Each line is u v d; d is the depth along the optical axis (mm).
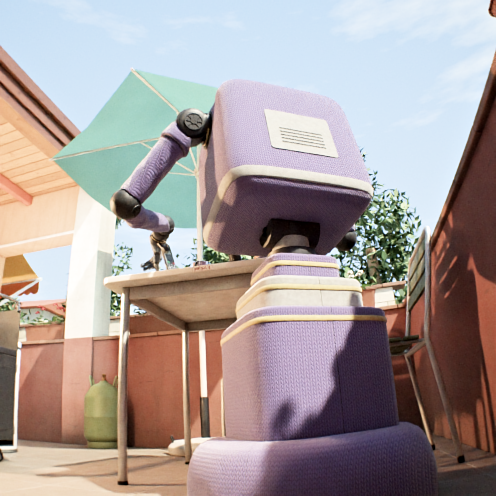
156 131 3055
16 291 5015
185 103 2693
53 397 3312
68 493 1054
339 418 799
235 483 696
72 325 3486
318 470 661
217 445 803
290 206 1042
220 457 751
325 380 822
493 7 832
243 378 879
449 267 1601
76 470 1557
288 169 1004
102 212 3882
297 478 658
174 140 1216
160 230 1421
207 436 2449
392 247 7429
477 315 1300
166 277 1459
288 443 720
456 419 1673
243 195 996
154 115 2793
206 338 3198
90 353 3348
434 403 2158
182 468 1712
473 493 753
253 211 1043
